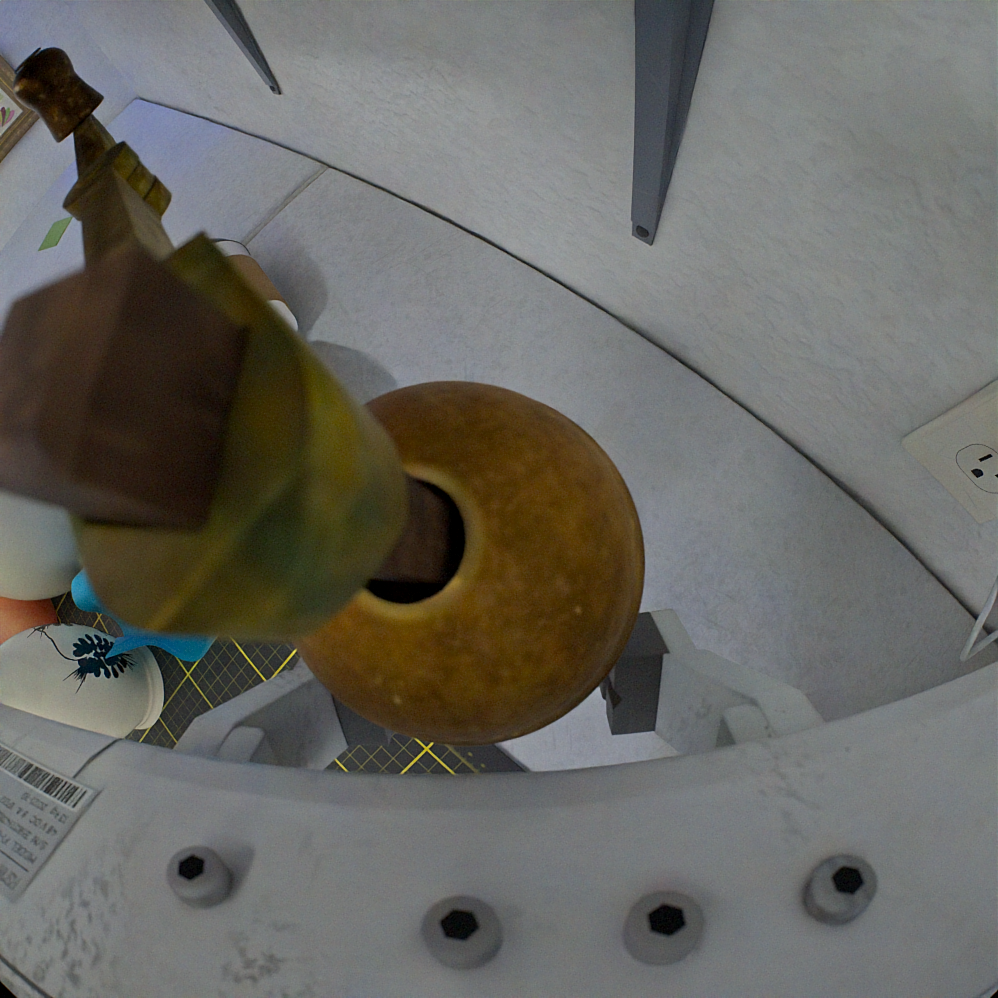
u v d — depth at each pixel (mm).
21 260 475
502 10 151
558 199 258
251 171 408
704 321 264
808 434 273
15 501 222
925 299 138
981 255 103
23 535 226
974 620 242
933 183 100
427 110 250
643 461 294
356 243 360
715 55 119
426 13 172
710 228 200
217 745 59
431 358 327
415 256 349
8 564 217
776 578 269
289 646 292
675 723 78
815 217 151
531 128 216
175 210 415
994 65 52
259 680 289
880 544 263
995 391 131
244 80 330
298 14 210
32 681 188
